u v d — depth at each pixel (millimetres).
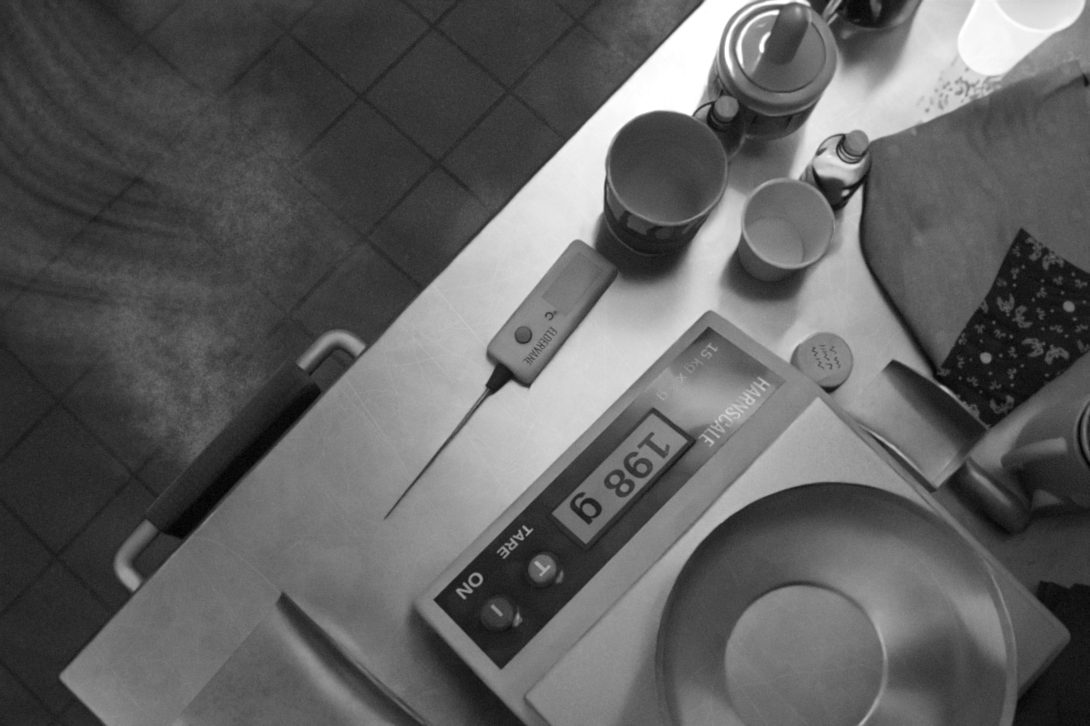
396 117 1879
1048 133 958
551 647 789
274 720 858
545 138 1880
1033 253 936
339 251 1837
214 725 856
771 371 837
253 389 1795
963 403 903
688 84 958
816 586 783
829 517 757
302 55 1893
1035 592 893
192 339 1805
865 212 930
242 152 1861
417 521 889
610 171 850
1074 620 870
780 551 770
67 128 1860
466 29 1909
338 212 1848
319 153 1864
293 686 863
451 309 919
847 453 802
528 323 900
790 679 772
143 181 1848
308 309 1819
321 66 1891
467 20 1912
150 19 1897
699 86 958
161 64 1884
